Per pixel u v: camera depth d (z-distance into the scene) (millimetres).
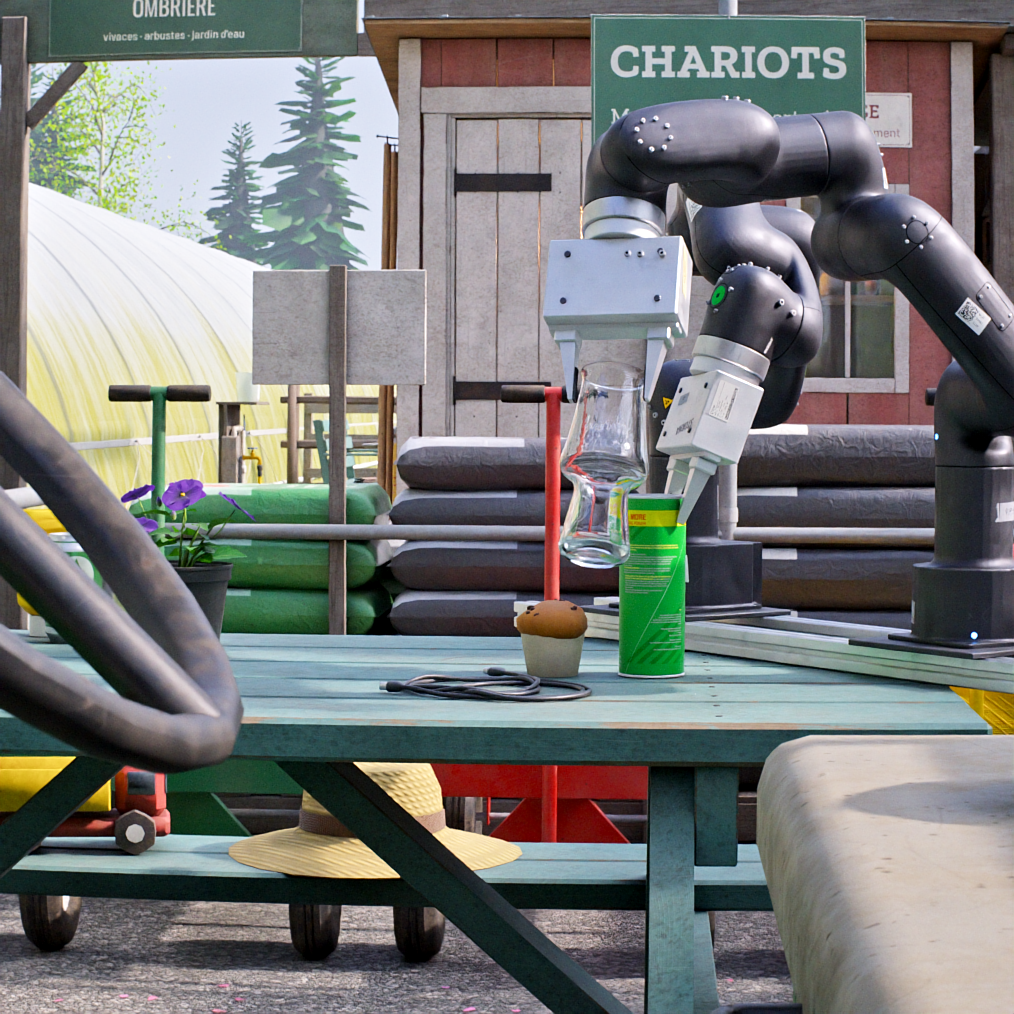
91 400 14445
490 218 7482
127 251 19294
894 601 5484
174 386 4127
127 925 4596
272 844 3013
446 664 2508
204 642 870
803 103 5311
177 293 19872
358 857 2930
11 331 9100
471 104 7457
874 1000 903
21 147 9071
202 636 873
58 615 783
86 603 783
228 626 5531
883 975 929
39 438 942
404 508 5488
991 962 927
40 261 15200
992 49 7451
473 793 4134
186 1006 3971
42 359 13659
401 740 2052
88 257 17083
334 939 4317
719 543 2732
